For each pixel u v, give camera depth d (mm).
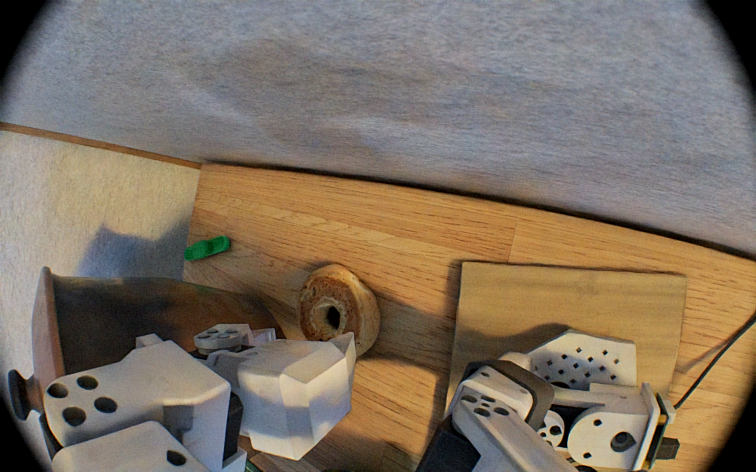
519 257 254
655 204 141
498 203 268
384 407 305
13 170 334
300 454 107
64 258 442
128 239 548
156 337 102
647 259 199
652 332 183
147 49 85
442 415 274
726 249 175
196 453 83
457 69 77
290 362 117
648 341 184
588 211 225
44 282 190
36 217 386
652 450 121
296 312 338
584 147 103
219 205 475
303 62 91
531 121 97
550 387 151
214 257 472
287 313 381
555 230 240
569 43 51
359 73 93
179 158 594
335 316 344
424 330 292
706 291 168
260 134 220
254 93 128
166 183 594
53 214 414
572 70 60
